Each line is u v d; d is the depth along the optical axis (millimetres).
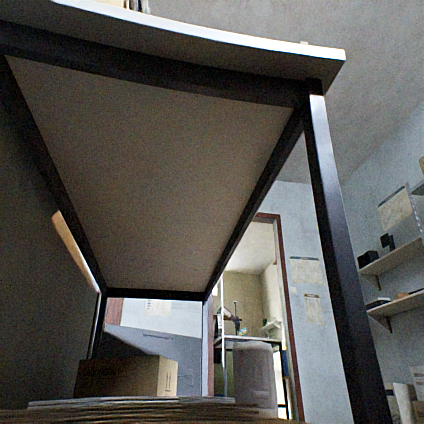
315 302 3785
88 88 675
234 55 603
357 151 3921
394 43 2798
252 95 613
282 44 605
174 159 860
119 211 1109
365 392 415
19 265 893
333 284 487
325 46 2794
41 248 1032
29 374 1036
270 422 467
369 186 3957
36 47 558
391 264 3425
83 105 713
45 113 738
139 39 582
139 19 563
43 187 1013
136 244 1349
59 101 707
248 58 608
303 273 3911
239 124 748
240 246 6384
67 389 1494
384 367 3561
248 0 2484
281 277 3863
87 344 1813
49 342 1186
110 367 1152
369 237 3889
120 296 1861
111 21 559
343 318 458
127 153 844
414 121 3377
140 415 412
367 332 447
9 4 548
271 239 6074
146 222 1176
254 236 5974
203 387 1740
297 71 633
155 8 2540
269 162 844
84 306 1657
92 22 562
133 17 562
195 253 1428
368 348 438
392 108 3377
